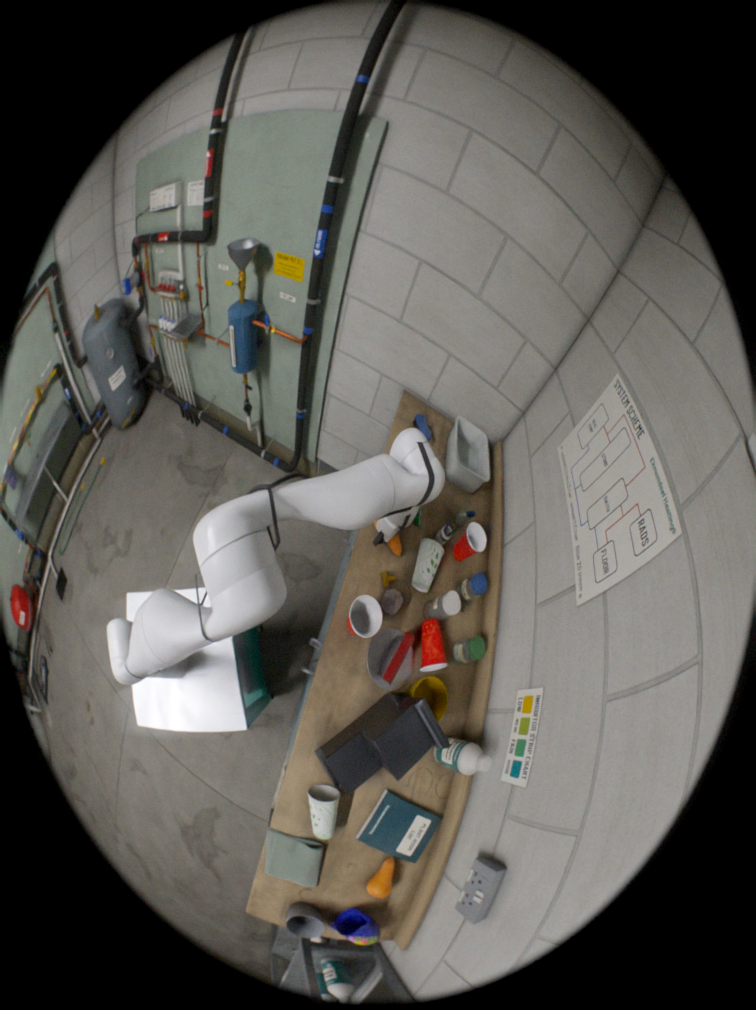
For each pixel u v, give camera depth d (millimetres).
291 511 293
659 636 192
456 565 827
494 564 822
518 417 971
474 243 606
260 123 362
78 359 663
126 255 718
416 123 369
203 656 567
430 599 751
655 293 237
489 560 863
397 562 766
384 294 837
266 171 524
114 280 800
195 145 348
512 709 504
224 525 221
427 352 945
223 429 1423
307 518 312
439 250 665
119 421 1246
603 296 488
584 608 412
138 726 736
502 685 580
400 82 259
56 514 761
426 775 530
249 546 232
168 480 1420
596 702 282
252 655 1074
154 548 1222
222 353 1215
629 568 313
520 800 323
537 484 741
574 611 439
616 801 118
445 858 365
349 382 1165
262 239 737
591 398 540
